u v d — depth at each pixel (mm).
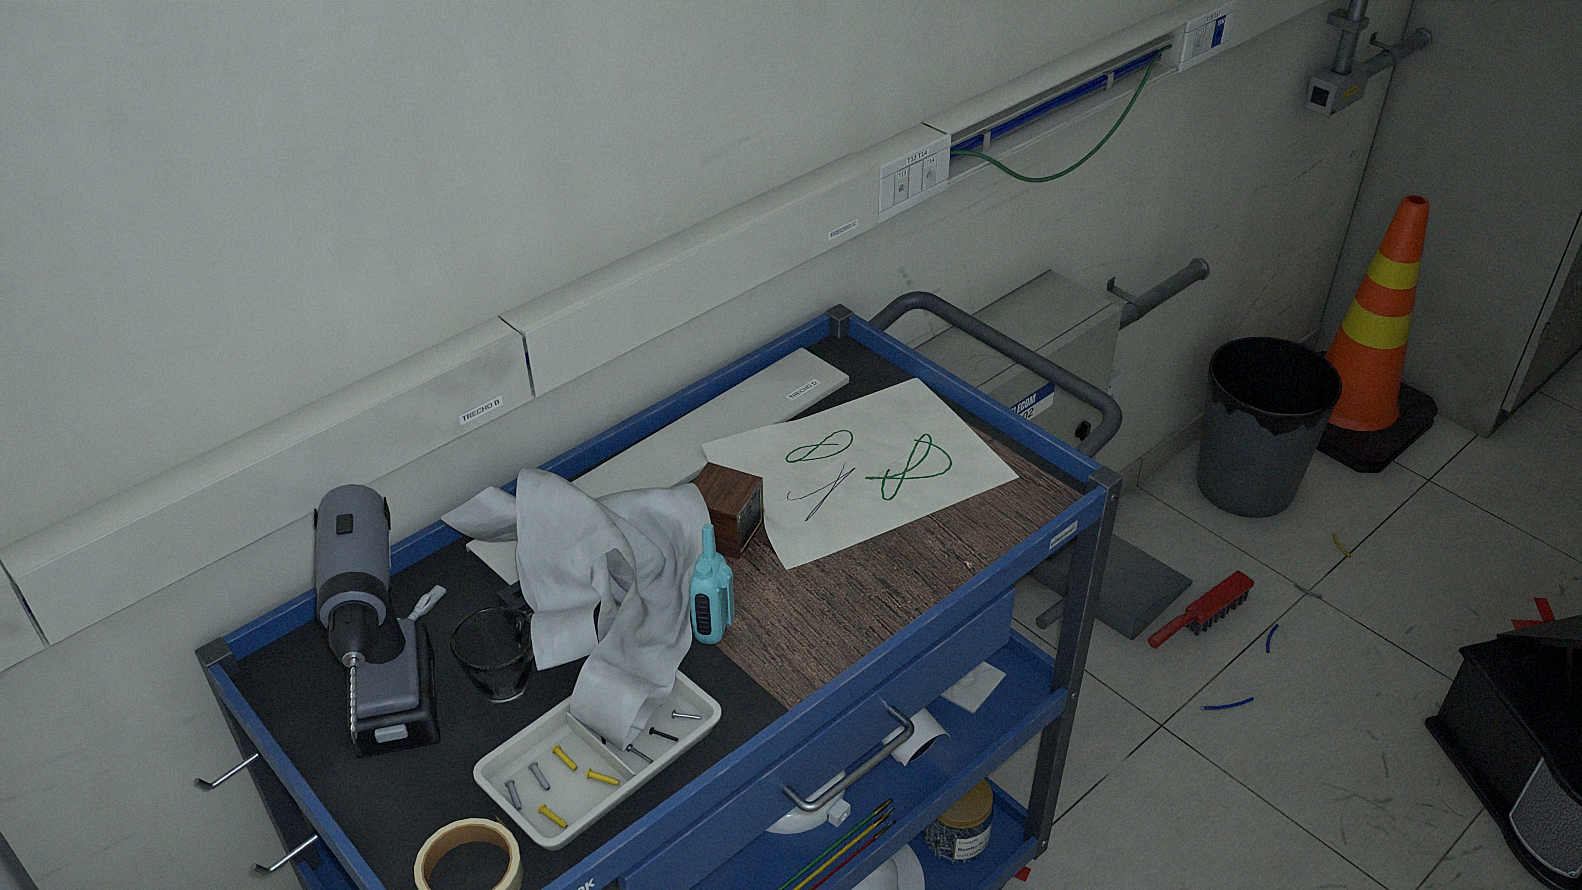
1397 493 2679
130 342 1113
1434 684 2310
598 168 1368
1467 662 2105
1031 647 1736
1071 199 2020
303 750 1238
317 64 1108
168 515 1162
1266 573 2516
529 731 1220
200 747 1377
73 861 1334
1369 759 2193
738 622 1354
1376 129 2684
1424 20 2510
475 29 1194
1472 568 2519
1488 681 2064
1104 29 1862
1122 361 2404
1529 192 2504
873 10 1530
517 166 1298
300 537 1335
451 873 1141
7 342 1042
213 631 1317
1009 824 1948
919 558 1420
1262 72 2240
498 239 1325
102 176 1031
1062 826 2105
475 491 1470
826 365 1660
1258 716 2263
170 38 1016
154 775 1353
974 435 1570
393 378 1293
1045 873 2042
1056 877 2037
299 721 1264
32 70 959
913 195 1666
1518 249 2570
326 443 1241
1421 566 2525
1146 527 2612
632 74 1339
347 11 1103
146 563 1170
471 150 1253
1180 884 2025
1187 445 2784
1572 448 2778
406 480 1395
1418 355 2839
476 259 1319
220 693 1284
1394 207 2730
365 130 1168
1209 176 2289
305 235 1177
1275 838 2083
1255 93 2259
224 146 1087
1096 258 2159
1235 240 2483
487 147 1264
